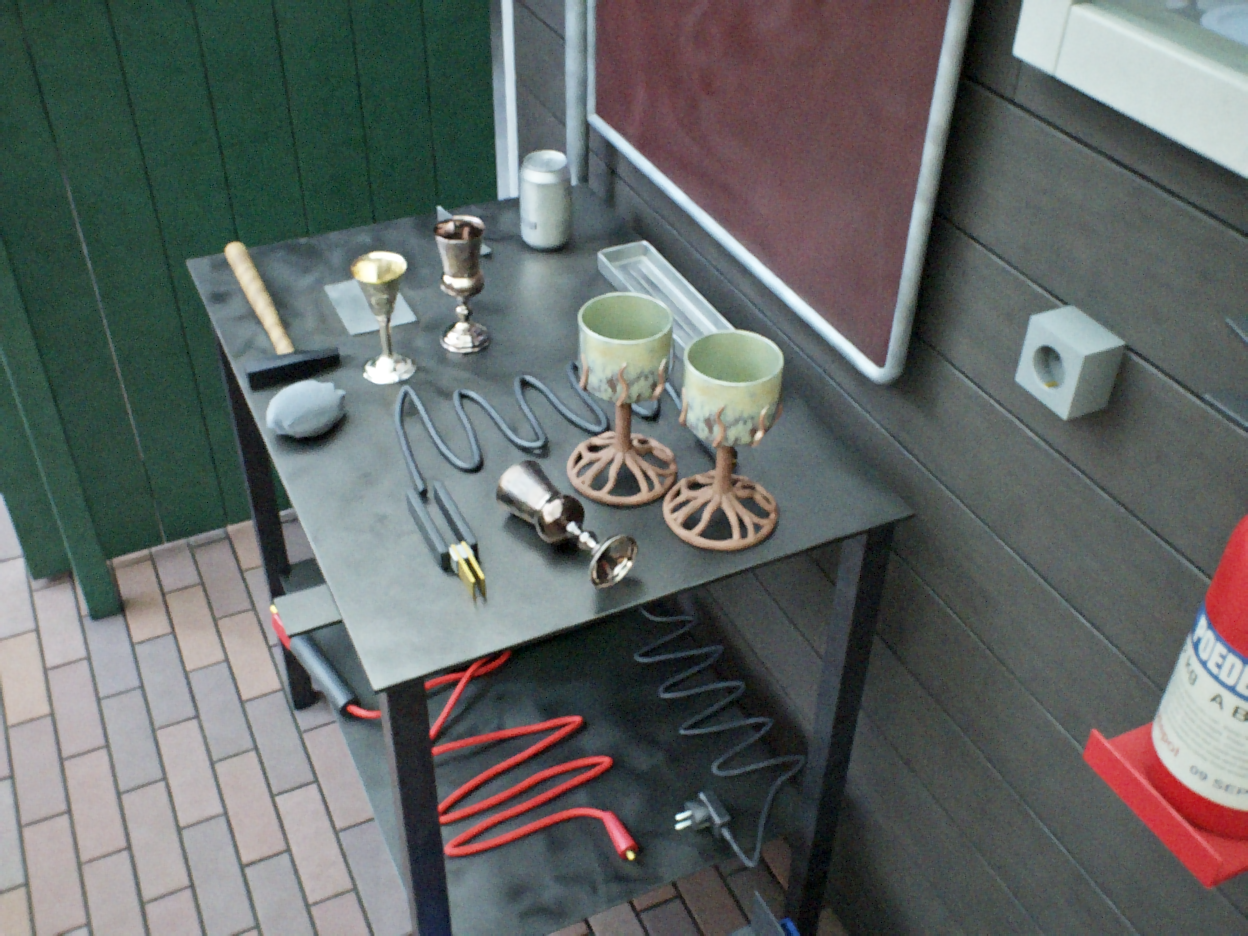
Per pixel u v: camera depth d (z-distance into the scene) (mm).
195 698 2167
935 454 1346
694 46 1514
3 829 1955
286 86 2044
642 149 1713
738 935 1587
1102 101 1019
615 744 1717
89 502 2306
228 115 2027
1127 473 1098
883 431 1425
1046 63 1017
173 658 2228
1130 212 1021
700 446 1373
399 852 1581
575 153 1866
